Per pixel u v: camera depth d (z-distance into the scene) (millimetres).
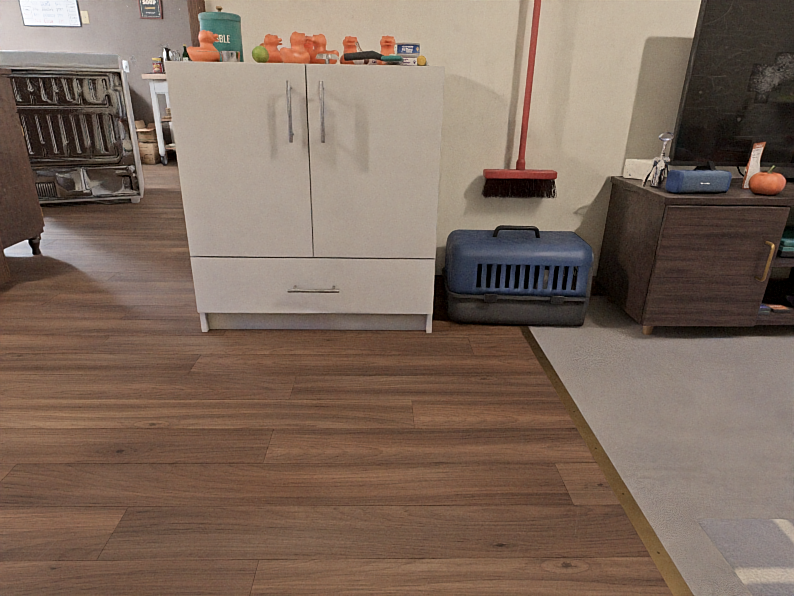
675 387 1518
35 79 3245
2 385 1467
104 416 1339
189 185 1597
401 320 1832
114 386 1472
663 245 1658
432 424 1331
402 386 1498
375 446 1246
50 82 3280
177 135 1541
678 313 1749
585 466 1192
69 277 2283
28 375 1519
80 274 2321
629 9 1801
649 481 1150
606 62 1863
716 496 1111
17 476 1131
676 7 1802
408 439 1273
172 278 2294
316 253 1687
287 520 1030
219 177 1590
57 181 3475
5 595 869
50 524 1010
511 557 957
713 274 1699
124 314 1929
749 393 1495
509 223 2076
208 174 1586
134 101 5604
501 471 1172
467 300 1834
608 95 1905
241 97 1506
